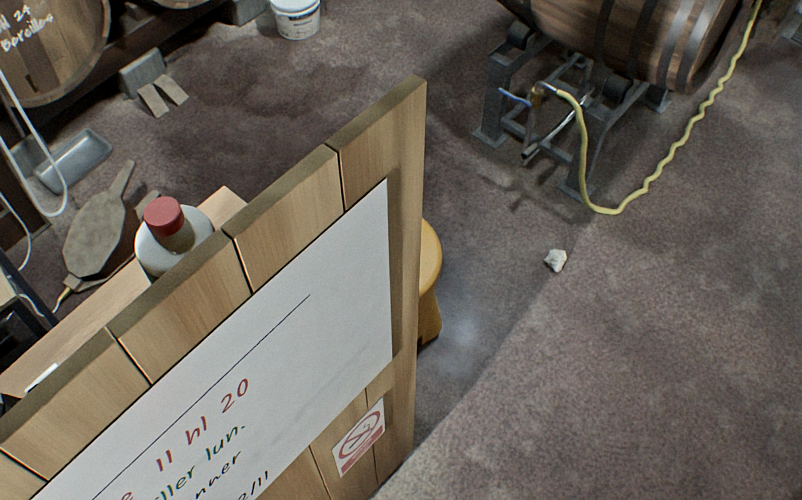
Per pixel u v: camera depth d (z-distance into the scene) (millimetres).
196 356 705
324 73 2942
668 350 2233
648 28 1920
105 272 2329
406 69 2957
